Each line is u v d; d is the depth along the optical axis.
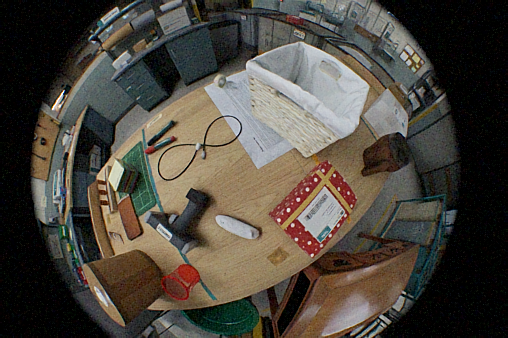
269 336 0.501
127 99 1.423
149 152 0.387
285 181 0.353
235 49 1.569
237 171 0.366
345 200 0.244
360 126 0.384
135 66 0.781
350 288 0.256
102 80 0.757
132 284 0.161
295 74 0.336
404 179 1.063
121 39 0.437
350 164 0.351
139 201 0.357
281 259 0.301
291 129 0.307
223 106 0.424
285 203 0.275
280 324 0.325
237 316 0.592
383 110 0.280
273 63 0.246
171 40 0.779
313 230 0.235
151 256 0.311
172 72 1.606
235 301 0.802
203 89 0.456
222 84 0.441
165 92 1.435
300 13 1.994
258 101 0.312
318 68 0.272
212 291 0.281
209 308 0.656
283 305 0.426
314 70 0.285
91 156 1.018
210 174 0.368
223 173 0.367
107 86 0.914
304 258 0.296
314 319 0.231
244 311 0.627
